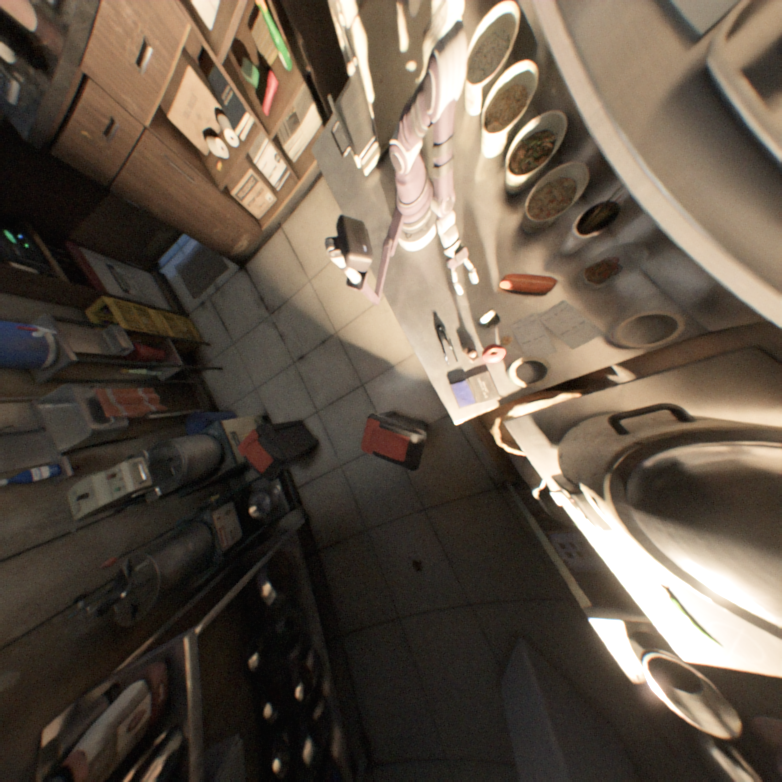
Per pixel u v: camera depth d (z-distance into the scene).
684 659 0.700
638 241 0.637
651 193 0.307
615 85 0.315
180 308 2.594
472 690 1.659
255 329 2.309
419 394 1.710
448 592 1.682
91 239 2.253
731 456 0.444
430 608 1.731
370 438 1.326
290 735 1.852
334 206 1.941
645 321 0.657
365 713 1.920
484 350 0.728
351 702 1.959
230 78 1.494
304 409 2.121
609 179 0.633
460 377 0.802
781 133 0.268
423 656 1.760
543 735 1.284
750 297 0.292
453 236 0.610
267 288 2.234
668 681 0.733
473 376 0.781
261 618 2.028
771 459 0.433
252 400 2.350
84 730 1.343
